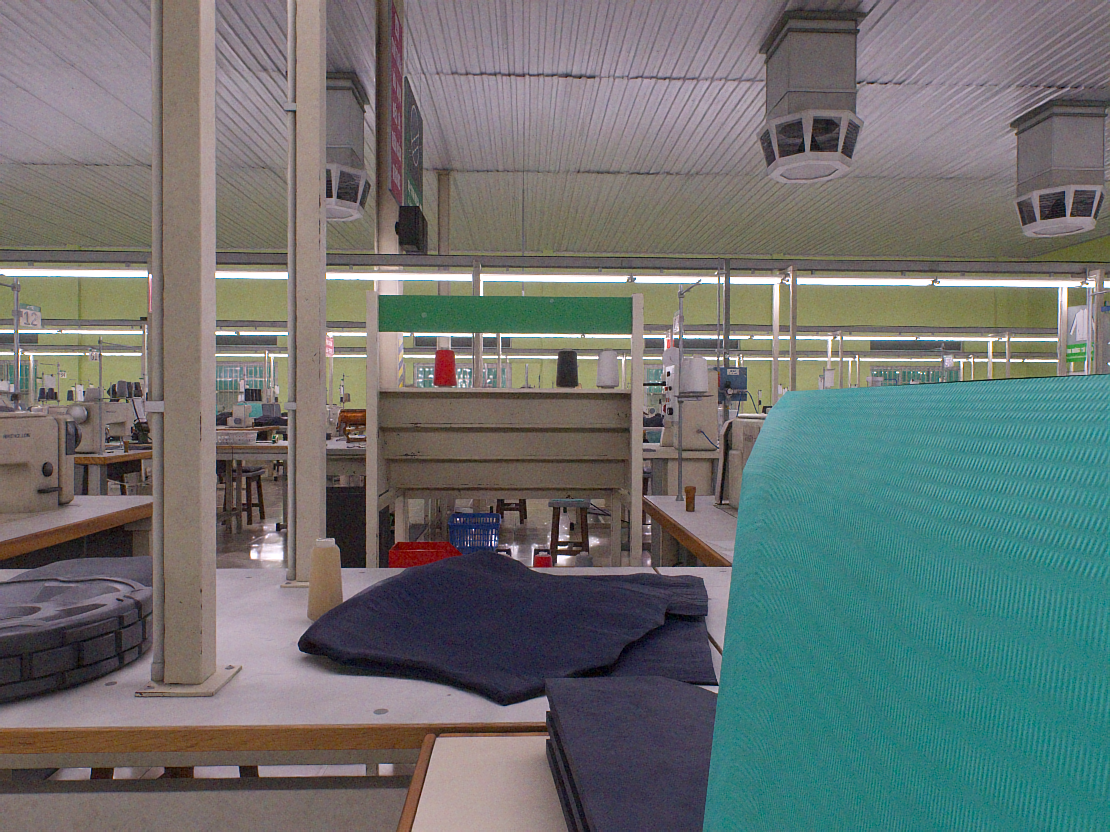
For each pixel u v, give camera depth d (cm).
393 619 91.8
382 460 223.8
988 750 15.4
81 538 219.8
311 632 87.9
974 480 17.5
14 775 195.8
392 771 214.5
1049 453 15.4
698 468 448.2
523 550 541.3
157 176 79.6
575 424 217.4
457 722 71.4
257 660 88.3
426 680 82.1
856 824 20.3
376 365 201.0
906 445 21.0
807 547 25.6
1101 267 600.2
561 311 203.7
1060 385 16.1
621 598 102.0
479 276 567.1
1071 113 914.1
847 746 21.3
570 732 54.5
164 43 78.2
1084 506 14.0
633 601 100.8
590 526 628.5
